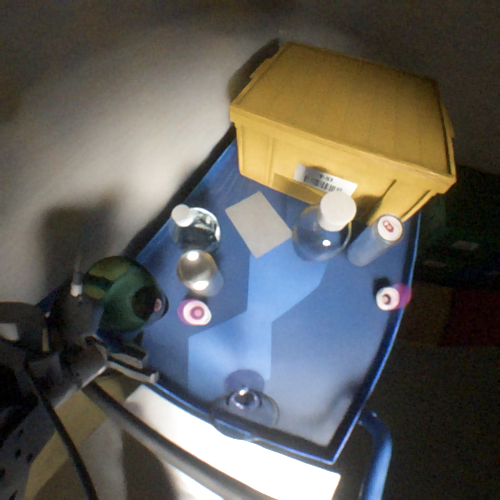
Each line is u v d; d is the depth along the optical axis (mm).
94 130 316
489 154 612
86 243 328
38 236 242
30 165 232
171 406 148
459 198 587
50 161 258
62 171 276
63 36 245
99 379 342
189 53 469
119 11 306
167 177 510
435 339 389
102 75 309
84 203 318
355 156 335
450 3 524
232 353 236
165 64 418
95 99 307
